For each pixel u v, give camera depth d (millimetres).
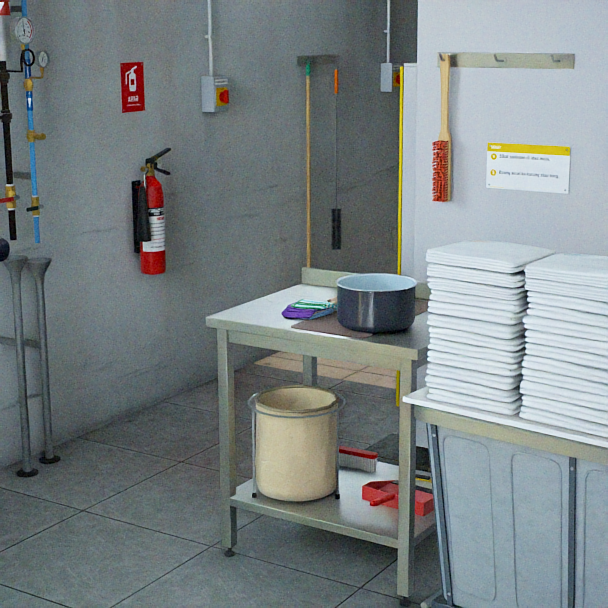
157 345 5780
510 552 3177
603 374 2871
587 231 4076
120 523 4450
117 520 4481
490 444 3127
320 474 4040
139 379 5696
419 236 4427
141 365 5696
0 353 4919
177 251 5824
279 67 6373
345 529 3869
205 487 4781
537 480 3064
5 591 3931
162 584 3968
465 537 3259
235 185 6164
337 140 6963
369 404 5783
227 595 3889
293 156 6590
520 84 4101
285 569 4068
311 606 3812
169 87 5625
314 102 6705
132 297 5581
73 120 5114
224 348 3989
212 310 6125
